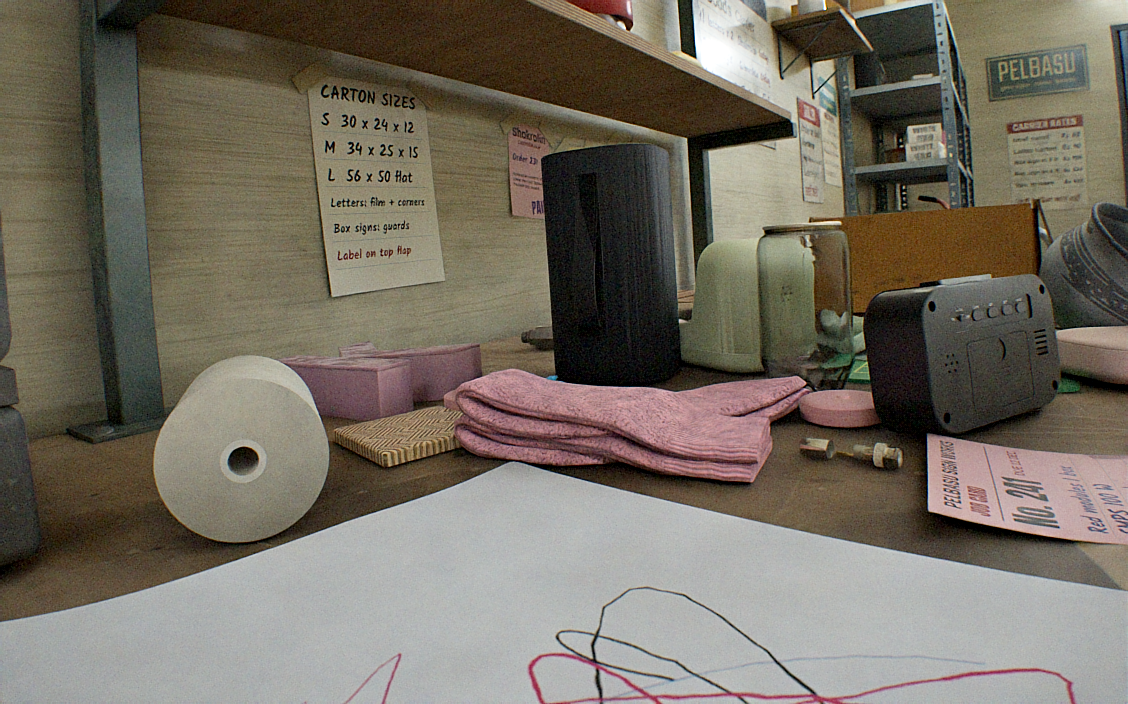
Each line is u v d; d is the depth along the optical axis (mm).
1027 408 335
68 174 493
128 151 480
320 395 489
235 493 255
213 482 252
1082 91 3760
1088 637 147
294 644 178
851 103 2881
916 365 313
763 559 217
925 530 226
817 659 155
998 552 202
